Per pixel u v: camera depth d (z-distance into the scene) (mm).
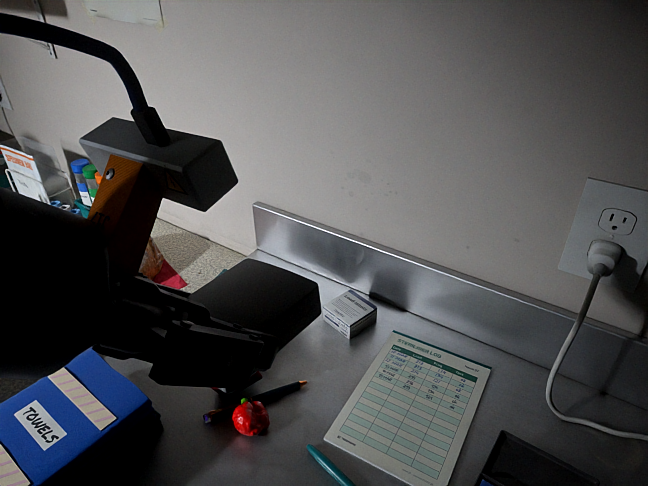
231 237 974
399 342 703
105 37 903
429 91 588
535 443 569
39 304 175
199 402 624
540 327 636
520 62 514
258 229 885
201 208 215
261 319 296
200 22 749
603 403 615
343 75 646
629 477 533
